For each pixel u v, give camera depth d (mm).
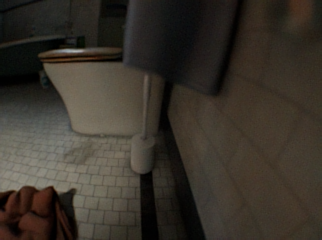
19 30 1537
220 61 235
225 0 174
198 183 354
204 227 287
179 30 231
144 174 588
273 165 141
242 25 192
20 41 1091
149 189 525
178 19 218
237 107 222
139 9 170
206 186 309
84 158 612
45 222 277
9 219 236
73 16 1670
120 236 354
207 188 303
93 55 545
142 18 170
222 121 267
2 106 904
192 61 266
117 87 621
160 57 199
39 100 1086
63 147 647
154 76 610
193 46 256
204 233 281
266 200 140
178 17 216
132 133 799
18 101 1026
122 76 583
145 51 184
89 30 1826
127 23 222
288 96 124
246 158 192
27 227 251
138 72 580
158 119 805
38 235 241
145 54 185
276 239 106
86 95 635
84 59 517
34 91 1273
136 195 495
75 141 703
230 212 208
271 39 139
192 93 434
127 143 753
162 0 163
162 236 371
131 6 189
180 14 216
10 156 500
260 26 153
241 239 164
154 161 663
